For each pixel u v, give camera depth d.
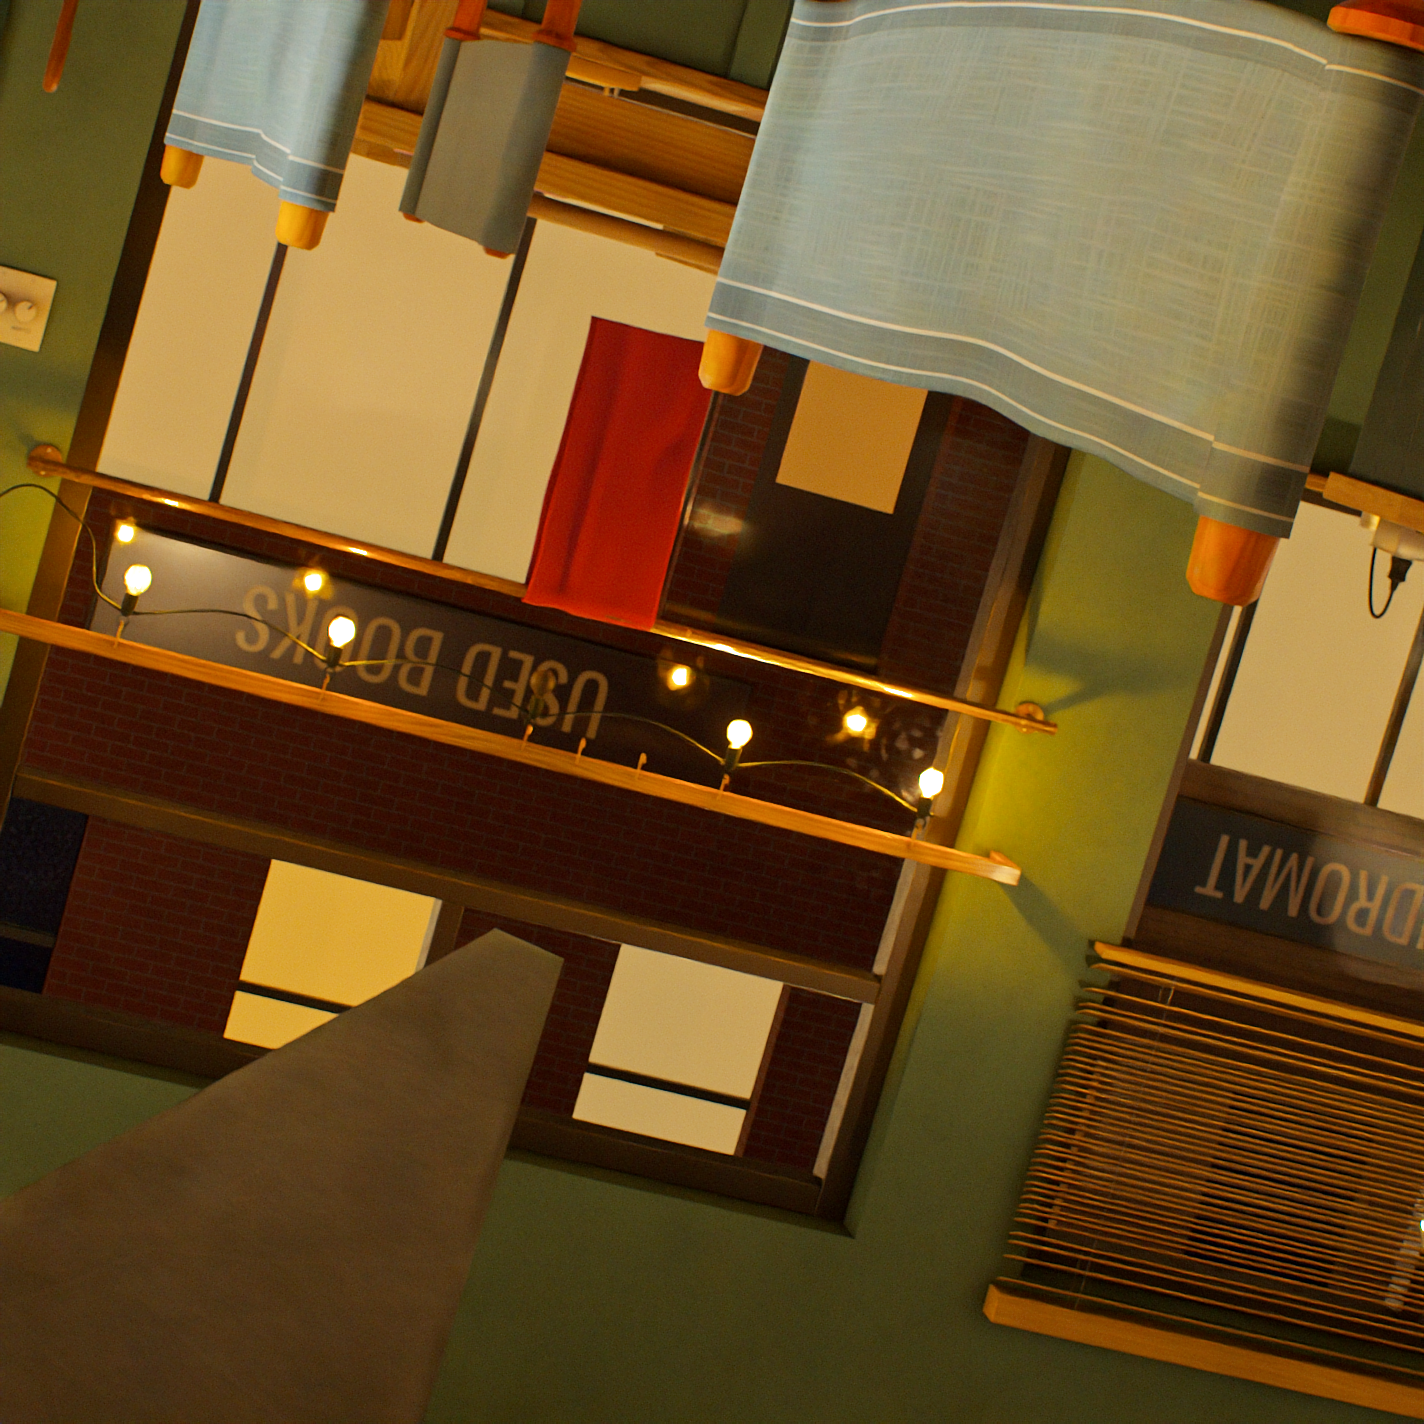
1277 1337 6.636
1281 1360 6.572
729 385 1.640
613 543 6.107
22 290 5.958
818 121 1.607
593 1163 6.459
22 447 6.004
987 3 1.460
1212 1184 6.504
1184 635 6.394
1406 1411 6.630
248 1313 0.098
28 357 5.982
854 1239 6.468
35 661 6.153
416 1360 0.100
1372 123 1.119
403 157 4.073
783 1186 6.525
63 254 5.966
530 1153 6.423
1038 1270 6.615
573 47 3.009
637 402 6.069
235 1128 0.106
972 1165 6.484
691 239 4.141
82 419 6.102
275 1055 0.111
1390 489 5.465
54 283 5.965
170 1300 0.097
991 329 1.392
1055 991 6.458
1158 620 6.381
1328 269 1.124
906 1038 6.470
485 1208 0.108
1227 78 1.231
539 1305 6.389
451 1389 6.386
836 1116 6.558
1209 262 1.203
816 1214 6.544
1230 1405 6.642
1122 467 1.240
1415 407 5.451
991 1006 6.442
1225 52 1.239
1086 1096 6.597
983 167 1.420
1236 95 1.220
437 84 3.524
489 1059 0.116
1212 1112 6.482
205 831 6.247
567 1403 6.426
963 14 1.482
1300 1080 6.513
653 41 5.648
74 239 5.965
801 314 1.577
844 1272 6.475
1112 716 6.395
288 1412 0.095
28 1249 0.096
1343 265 1.124
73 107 5.931
